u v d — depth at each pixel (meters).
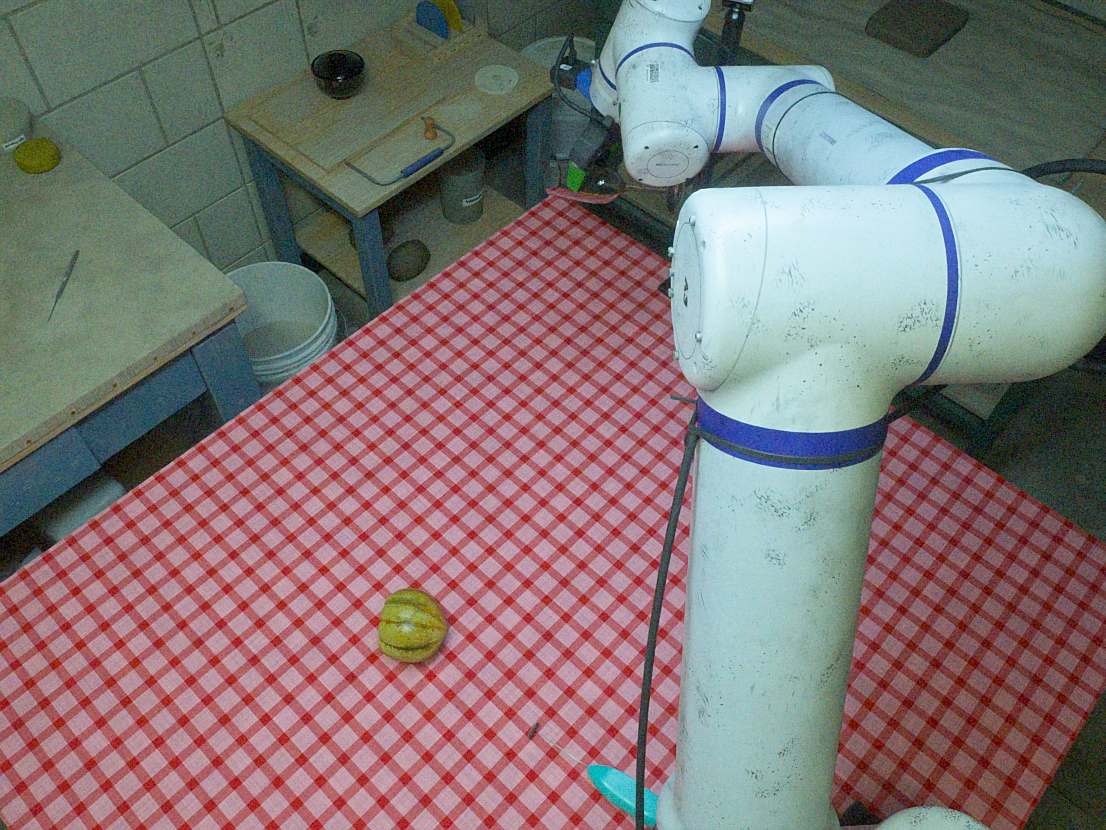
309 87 2.150
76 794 1.149
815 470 0.607
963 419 2.085
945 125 1.749
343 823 1.137
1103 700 1.984
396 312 1.627
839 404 0.589
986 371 0.601
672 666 1.263
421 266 2.343
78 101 1.845
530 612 1.304
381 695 1.231
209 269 1.504
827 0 1.989
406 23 2.235
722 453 0.633
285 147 2.041
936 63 1.862
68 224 1.559
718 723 0.711
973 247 0.564
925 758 1.197
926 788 1.175
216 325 1.481
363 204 1.939
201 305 1.458
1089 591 1.341
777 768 0.707
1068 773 1.893
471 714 1.219
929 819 0.842
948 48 1.896
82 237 1.541
